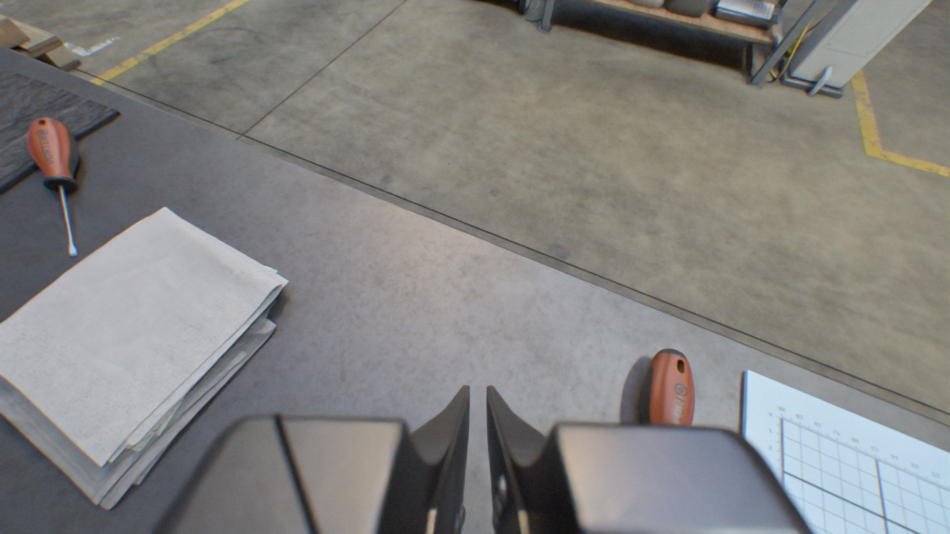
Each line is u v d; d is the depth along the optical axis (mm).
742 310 1240
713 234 1412
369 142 1631
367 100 1793
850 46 1764
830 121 1816
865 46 1742
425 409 211
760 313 1236
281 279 239
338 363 223
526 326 240
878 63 2122
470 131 1693
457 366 225
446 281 256
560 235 1386
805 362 1150
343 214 285
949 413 1082
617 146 1669
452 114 1756
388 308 244
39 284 245
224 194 292
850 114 1852
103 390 194
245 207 286
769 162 1642
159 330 213
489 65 1992
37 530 177
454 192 1487
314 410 209
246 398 211
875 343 1192
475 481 193
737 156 1657
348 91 1826
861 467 199
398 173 1534
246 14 2200
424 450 73
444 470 68
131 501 184
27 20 2078
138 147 318
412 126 1699
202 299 224
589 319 244
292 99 1778
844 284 1309
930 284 1321
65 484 187
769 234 1421
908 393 1109
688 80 1973
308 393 213
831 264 1354
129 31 2054
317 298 246
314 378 218
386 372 221
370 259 264
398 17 2242
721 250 1372
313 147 1602
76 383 196
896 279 1327
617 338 238
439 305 246
